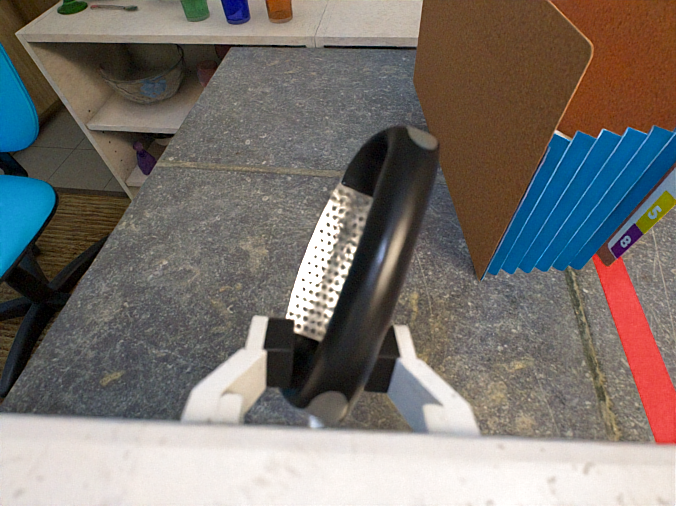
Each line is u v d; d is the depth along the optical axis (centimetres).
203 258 37.9
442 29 40.1
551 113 21.4
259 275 36.3
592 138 22.5
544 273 34.7
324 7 74.6
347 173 15.4
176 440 7.8
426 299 33.7
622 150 23.8
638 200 27.1
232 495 7.0
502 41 26.8
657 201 25.7
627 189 26.1
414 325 32.3
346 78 57.3
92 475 7.1
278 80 58.1
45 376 31.4
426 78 48.0
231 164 46.6
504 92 27.0
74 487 6.9
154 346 32.4
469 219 35.9
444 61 40.2
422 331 31.9
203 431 8.1
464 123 35.5
